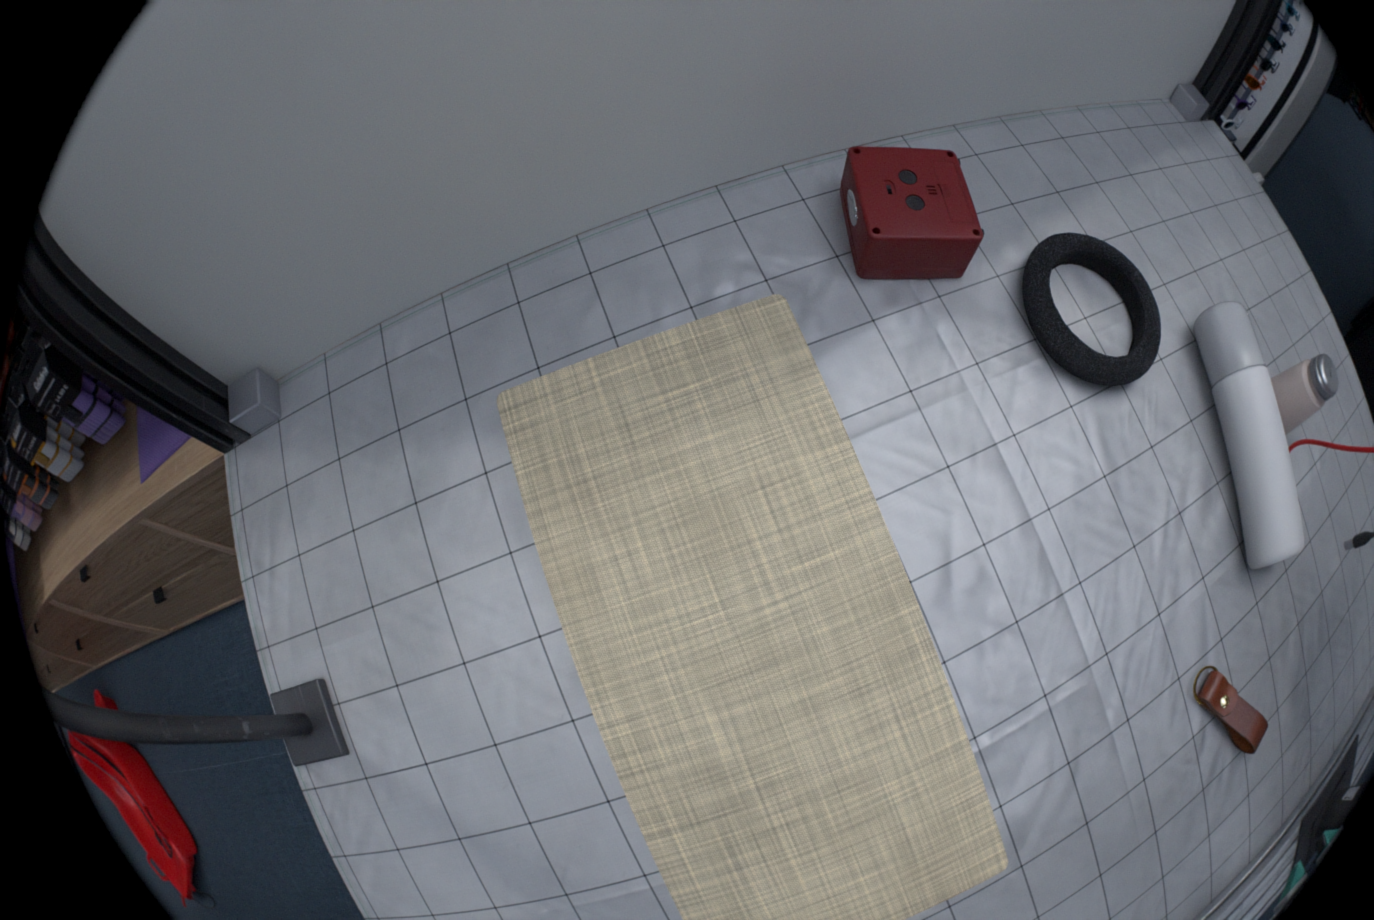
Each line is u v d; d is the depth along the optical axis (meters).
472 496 0.432
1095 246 0.456
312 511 0.429
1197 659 0.386
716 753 0.381
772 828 0.365
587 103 0.367
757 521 0.424
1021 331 0.464
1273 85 0.844
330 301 0.418
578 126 0.383
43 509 0.638
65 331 0.209
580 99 0.362
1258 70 0.801
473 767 0.378
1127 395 0.449
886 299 0.472
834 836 0.363
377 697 0.390
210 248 0.299
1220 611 0.396
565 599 0.410
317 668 0.394
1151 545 0.414
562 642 0.404
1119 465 0.433
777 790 0.373
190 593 0.996
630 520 0.425
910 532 0.422
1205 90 0.524
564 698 0.393
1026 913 0.335
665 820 0.368
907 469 0.434
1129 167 0.521
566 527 0.424
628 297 0.474
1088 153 0.524
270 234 0.326
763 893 0.351
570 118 0.374
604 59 0.338
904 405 0.448
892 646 0.399
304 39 0.218
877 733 0.383
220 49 0.182
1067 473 0.432
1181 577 0.406
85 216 0.184
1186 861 0.330
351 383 0.459
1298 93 0.763
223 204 0.278
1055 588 0.408
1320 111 1.888
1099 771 0.367
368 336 0.470
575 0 0.286
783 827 0.365
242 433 0.434
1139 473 0.431
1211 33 0.430
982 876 0.347
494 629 0.406
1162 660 0.388
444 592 0.413
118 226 0.219
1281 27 0.582
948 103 0.493
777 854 0.360
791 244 0.486
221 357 0.393
